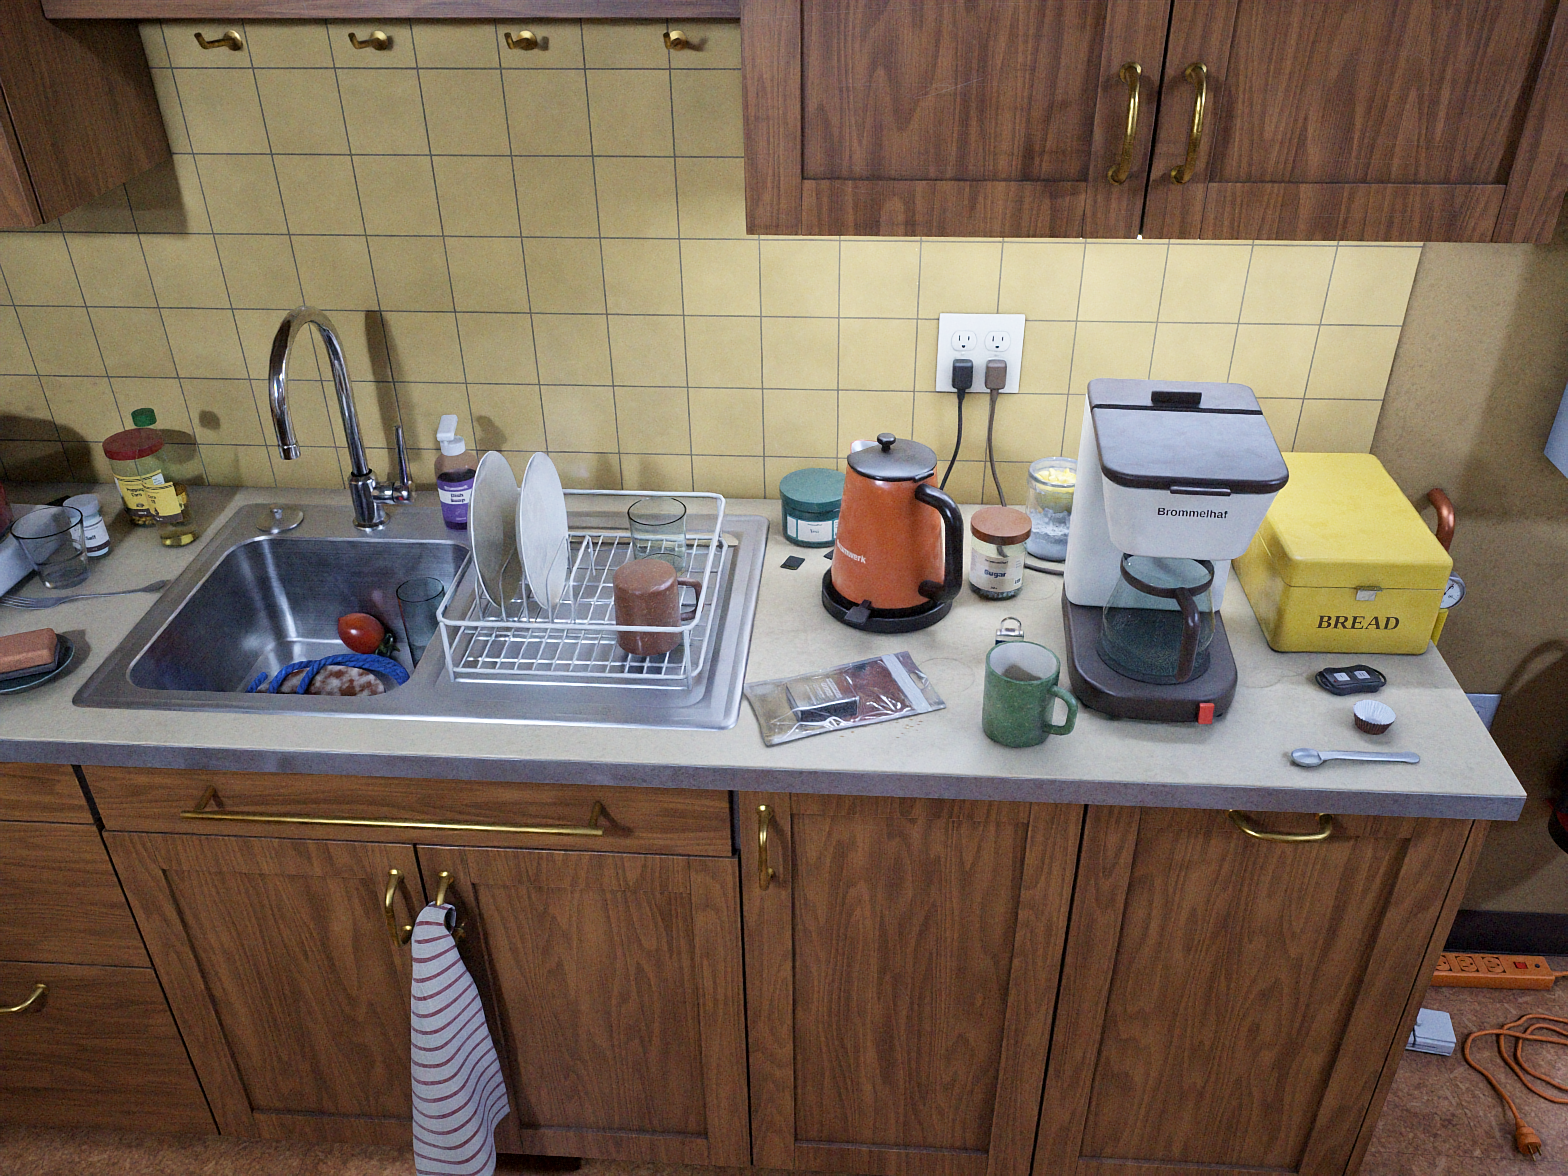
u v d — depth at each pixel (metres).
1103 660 1.504
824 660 1.586
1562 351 1.737
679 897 1.601
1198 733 1.458
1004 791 1.413
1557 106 1.270
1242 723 1.473
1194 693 1.452
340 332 1.841
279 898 1.654
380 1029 1.781
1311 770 1.403
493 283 1.785
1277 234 1.356
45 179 1.462
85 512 1.768
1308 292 1.711
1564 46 1.241
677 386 1.848
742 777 1.429
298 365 1.873
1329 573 1.522
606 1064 1.786
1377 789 1.377
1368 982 1.584
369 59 1.637
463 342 1.835
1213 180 1.339
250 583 1.867
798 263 1.739
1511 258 1.676
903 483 1.551
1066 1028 1.668
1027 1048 1.694
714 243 1.732
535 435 1.907
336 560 1.865
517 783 1.508
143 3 1.436
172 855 1.614
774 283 1.756
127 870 1.634
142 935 1.699
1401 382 1.777
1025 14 1.267
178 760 1.475
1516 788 1.374
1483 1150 2.002
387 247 1.768
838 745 1.448
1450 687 1.525
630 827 1.533
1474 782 1.383
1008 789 1.411
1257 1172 1.800
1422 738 1.446
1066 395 1.813
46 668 1.556
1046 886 1.536
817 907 1.593
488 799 1.525
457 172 1.706
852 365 1.812
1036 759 1.423
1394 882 1.499
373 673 1.861
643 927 1.634
